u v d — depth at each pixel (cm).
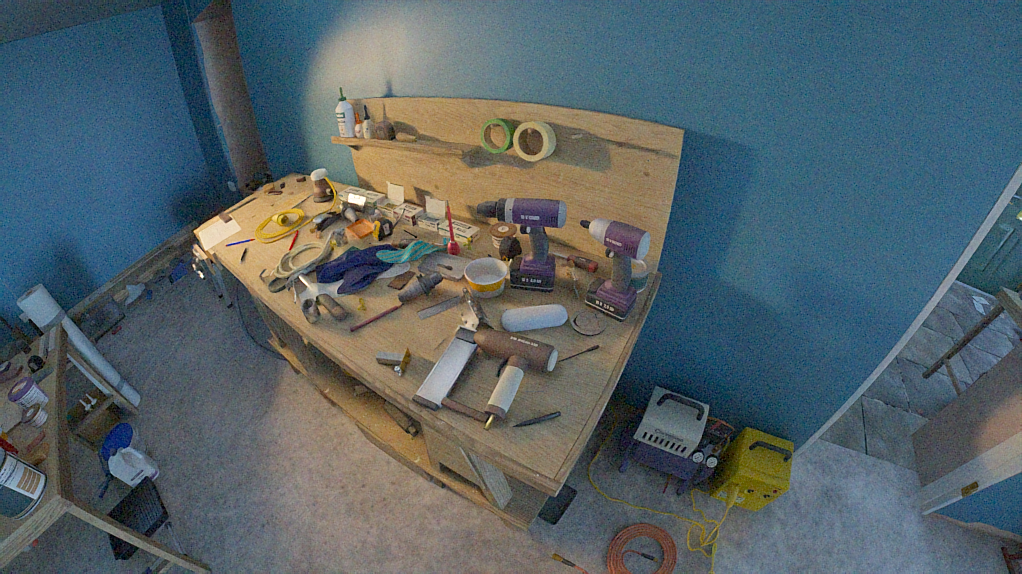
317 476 137.1
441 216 130.0
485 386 77.5
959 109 36.4
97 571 75.0
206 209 351.4
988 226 40.9
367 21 112.6
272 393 172.1
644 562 105.3
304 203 156.6
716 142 79.9
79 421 117.2
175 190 306.3
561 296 98.9
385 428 132.5
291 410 164.4
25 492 39.3
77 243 213.6
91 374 117.4
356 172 156.2
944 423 92.9
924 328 169.4
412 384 78.2
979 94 32.3
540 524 122.9
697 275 104.5
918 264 57.5
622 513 123.1
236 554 100.8
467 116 108.4
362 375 80.1
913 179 50.4
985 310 170.2
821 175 66.6
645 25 72.1
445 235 117.7
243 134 282.1
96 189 219.9
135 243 276.4
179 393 165.3
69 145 182.3
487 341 80.8
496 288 98.1
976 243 44.3
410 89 122.9
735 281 97.6
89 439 122.7
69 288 212.9
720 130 77.5
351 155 164.1
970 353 141.2
